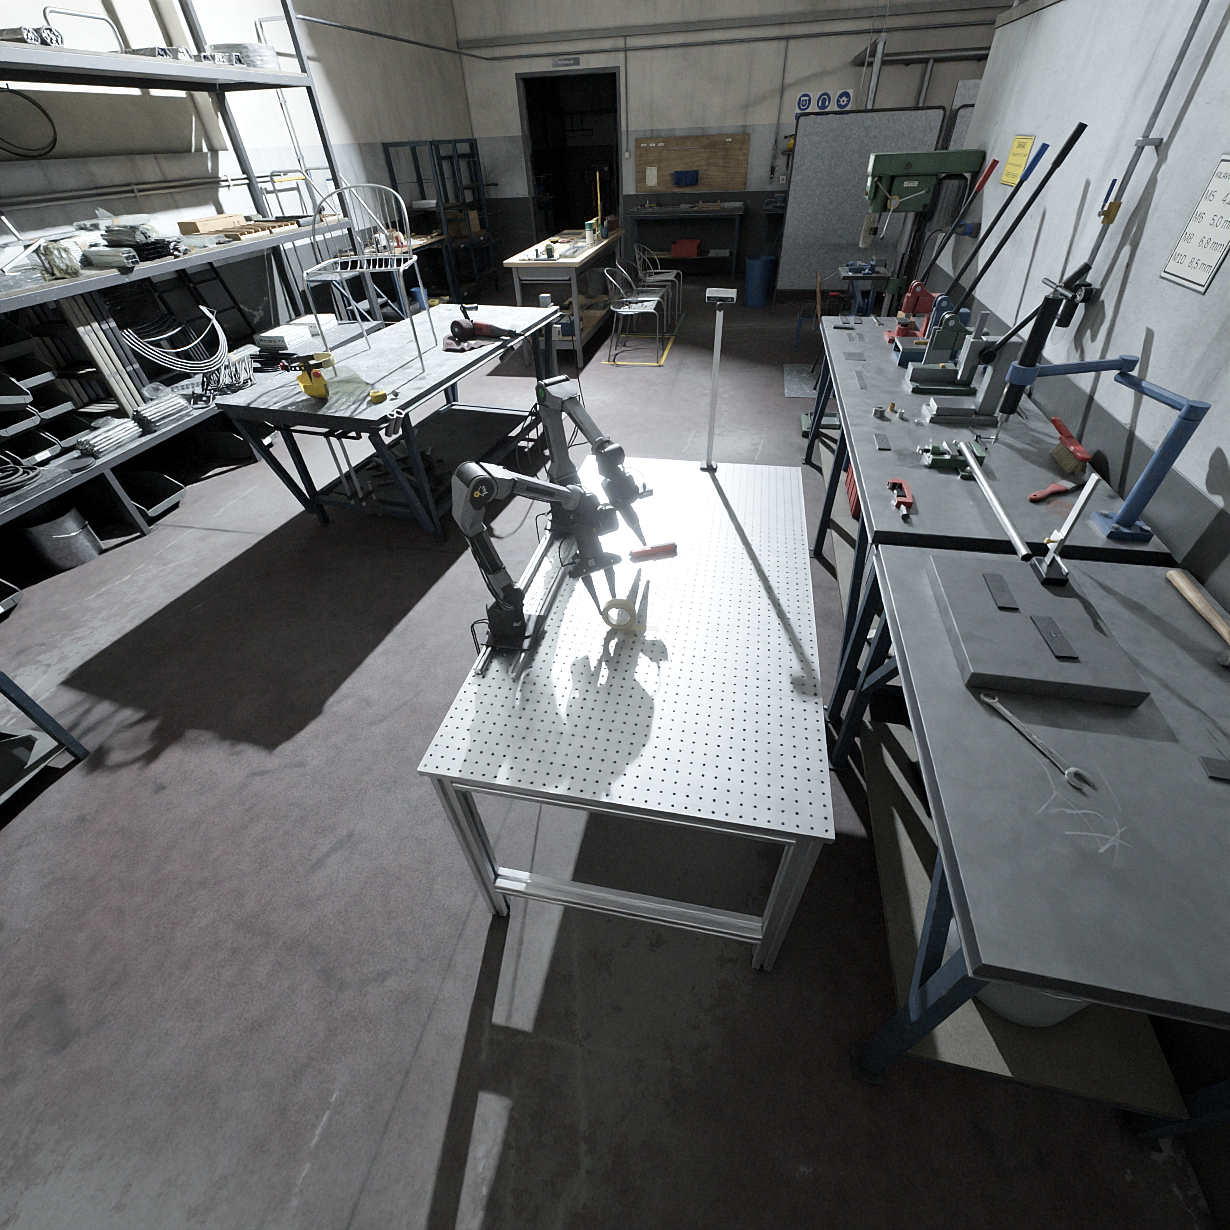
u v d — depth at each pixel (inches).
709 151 302.68
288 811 74.95
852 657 74.80
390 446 146.98
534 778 43.61
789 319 253.35
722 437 159.98
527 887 57.56
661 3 271.52
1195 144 58.81
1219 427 52.06
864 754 68.37
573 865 68.05
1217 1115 41.13
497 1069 53.43
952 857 33.89
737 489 77.06
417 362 119.32
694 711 48.05
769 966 57.25
